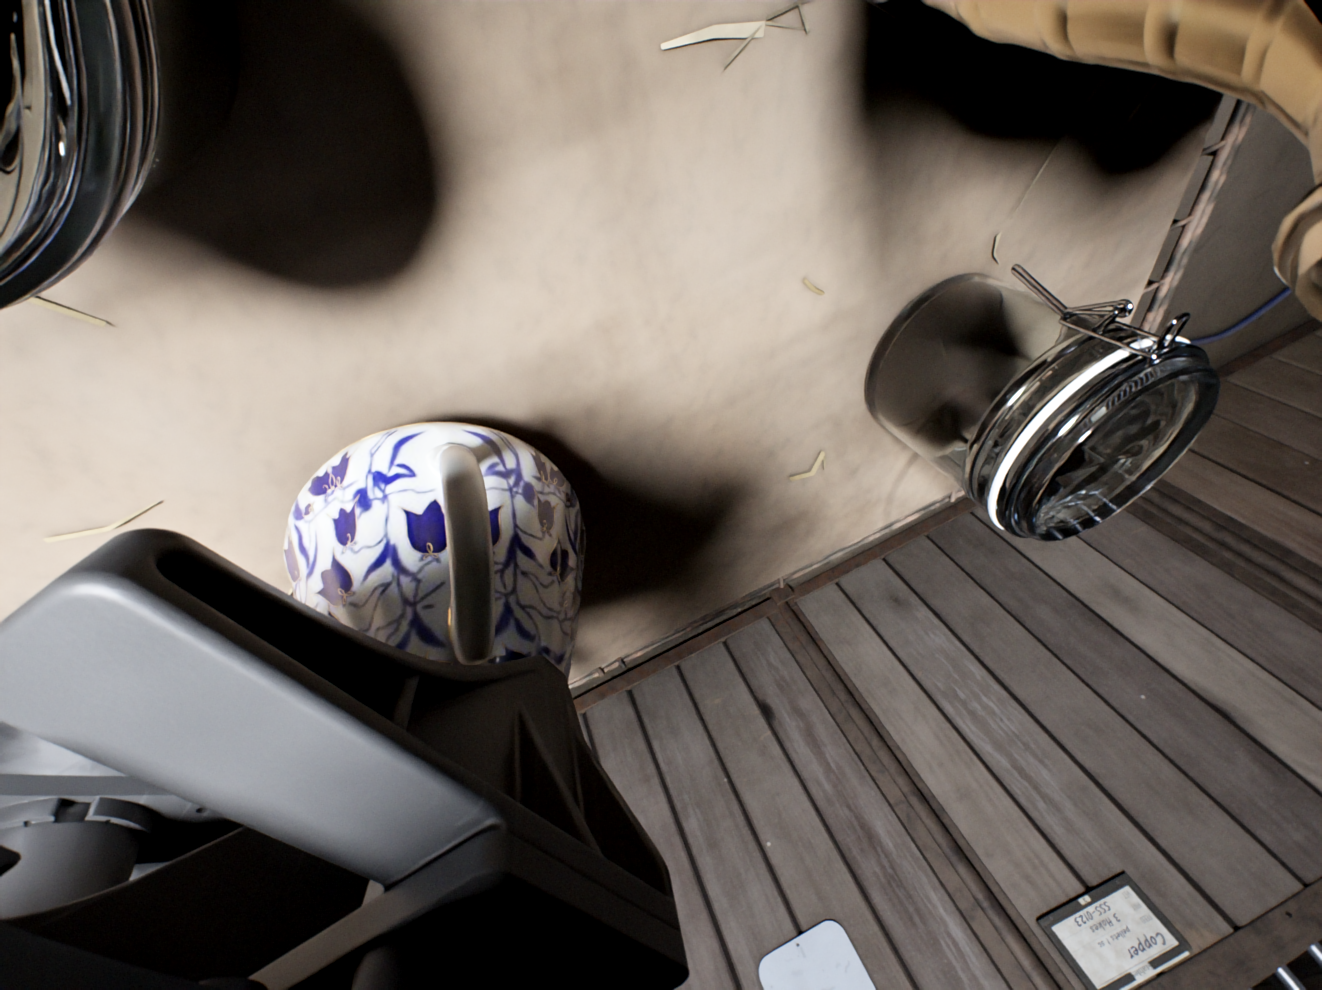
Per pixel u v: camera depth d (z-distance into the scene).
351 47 0.143
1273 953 1.032
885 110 0.201
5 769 0.238
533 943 0.073
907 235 0.238
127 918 0.104
